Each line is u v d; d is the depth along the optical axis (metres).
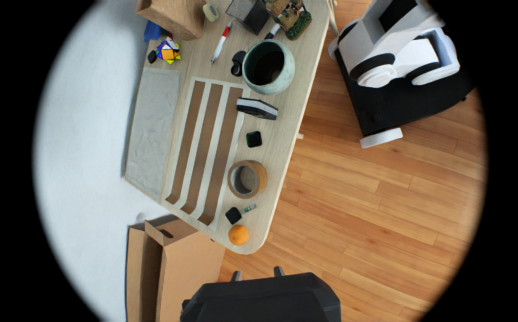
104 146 0.810
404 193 1.003
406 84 0.845
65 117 0.642
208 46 0.631
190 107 0.667
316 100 1.201
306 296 0.128
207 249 1.306
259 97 0.556
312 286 0.137
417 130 0.966
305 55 0.494
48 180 0.635
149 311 1.197
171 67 0.712
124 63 0.774
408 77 0.741
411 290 0.977
